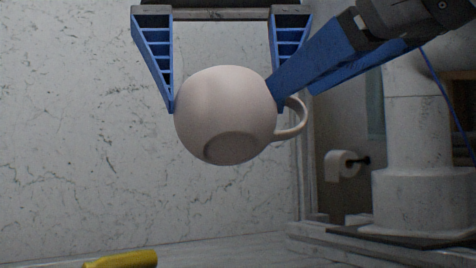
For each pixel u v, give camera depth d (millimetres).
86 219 1273
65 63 1279
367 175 3502
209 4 787
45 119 1258
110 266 1066
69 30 1286
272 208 1420
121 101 1315
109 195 1293
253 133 699
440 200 1031
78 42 1291
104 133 1298
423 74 1077
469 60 1020
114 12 1322
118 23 1323
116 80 1314
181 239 1340
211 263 1157
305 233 1190
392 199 1054
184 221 1345
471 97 2974
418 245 976
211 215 1368
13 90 1240
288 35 765
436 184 1032
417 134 1060
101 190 1288
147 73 1338
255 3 786
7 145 1229
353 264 1099
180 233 1341
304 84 643
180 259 1190
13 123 1236
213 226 1368
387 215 1061
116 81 1314
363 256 1082
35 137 1249
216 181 1377
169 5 778
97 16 1309
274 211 1421
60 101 1271
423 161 1057
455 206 1034
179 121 717
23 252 1226
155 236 1321
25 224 1231
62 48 1279
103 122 1298
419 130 1060
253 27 1433
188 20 805
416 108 1063
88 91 1292
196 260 1178
